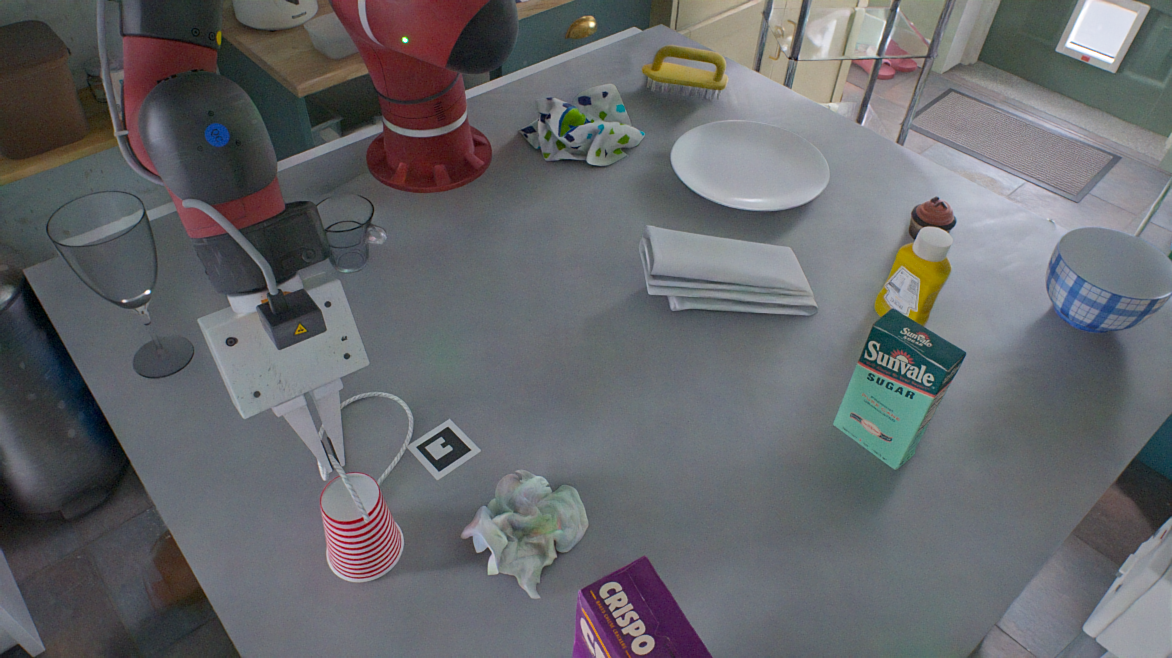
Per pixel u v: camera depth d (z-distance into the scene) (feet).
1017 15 11.067
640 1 6.825
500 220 4.150
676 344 3.564
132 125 2.364
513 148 4.616
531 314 3.674
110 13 5.496
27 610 5.671
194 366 3.407
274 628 2.627
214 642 5.570
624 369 3.453
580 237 4.069
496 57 3.390
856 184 4.450
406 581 2.753
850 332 3.643
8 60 4.672
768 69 8.405
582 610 1.993
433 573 2.776
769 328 3.648
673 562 2.826
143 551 6.036
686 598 2.734
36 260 6.066
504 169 4.469
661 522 2.937
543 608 2.697
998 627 5.785
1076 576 6.075
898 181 4.479
